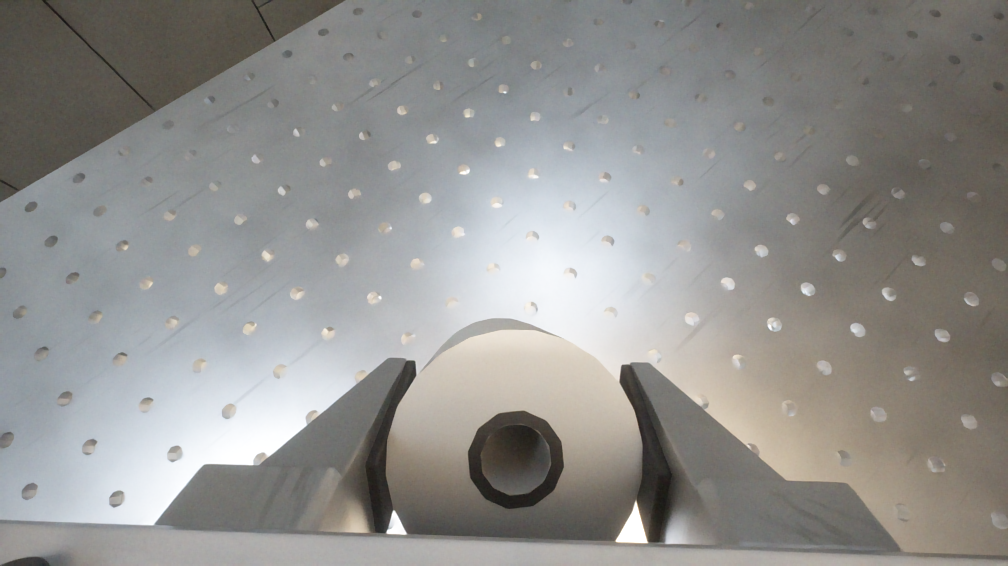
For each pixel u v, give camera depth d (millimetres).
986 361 391
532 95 501
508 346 81
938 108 488
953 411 377
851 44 522
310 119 494
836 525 53
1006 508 351
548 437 80
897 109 488
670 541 72
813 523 53
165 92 1143
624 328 406
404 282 424
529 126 486
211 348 404
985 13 537
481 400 80
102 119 1092
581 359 81
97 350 405
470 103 499
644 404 87
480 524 79
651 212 447
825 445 368
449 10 550
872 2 545
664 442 76
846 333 401
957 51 516
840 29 530
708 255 430
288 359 400
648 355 409
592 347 400
